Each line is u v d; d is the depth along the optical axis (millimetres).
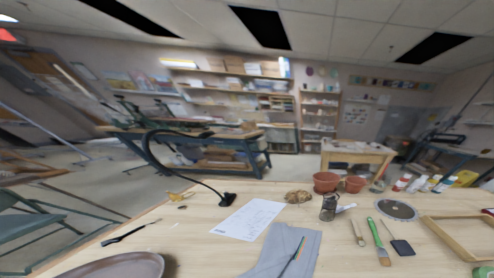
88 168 2109
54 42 2198
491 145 1933
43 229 1099
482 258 301
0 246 956
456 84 2470
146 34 1950
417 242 365
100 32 1994
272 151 3430
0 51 2259
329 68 2528
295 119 3270
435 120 2860
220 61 2287
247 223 385
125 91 2749
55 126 3010
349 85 2745
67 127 3154
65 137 3135
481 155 1605
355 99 2812
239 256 297
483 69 2071
